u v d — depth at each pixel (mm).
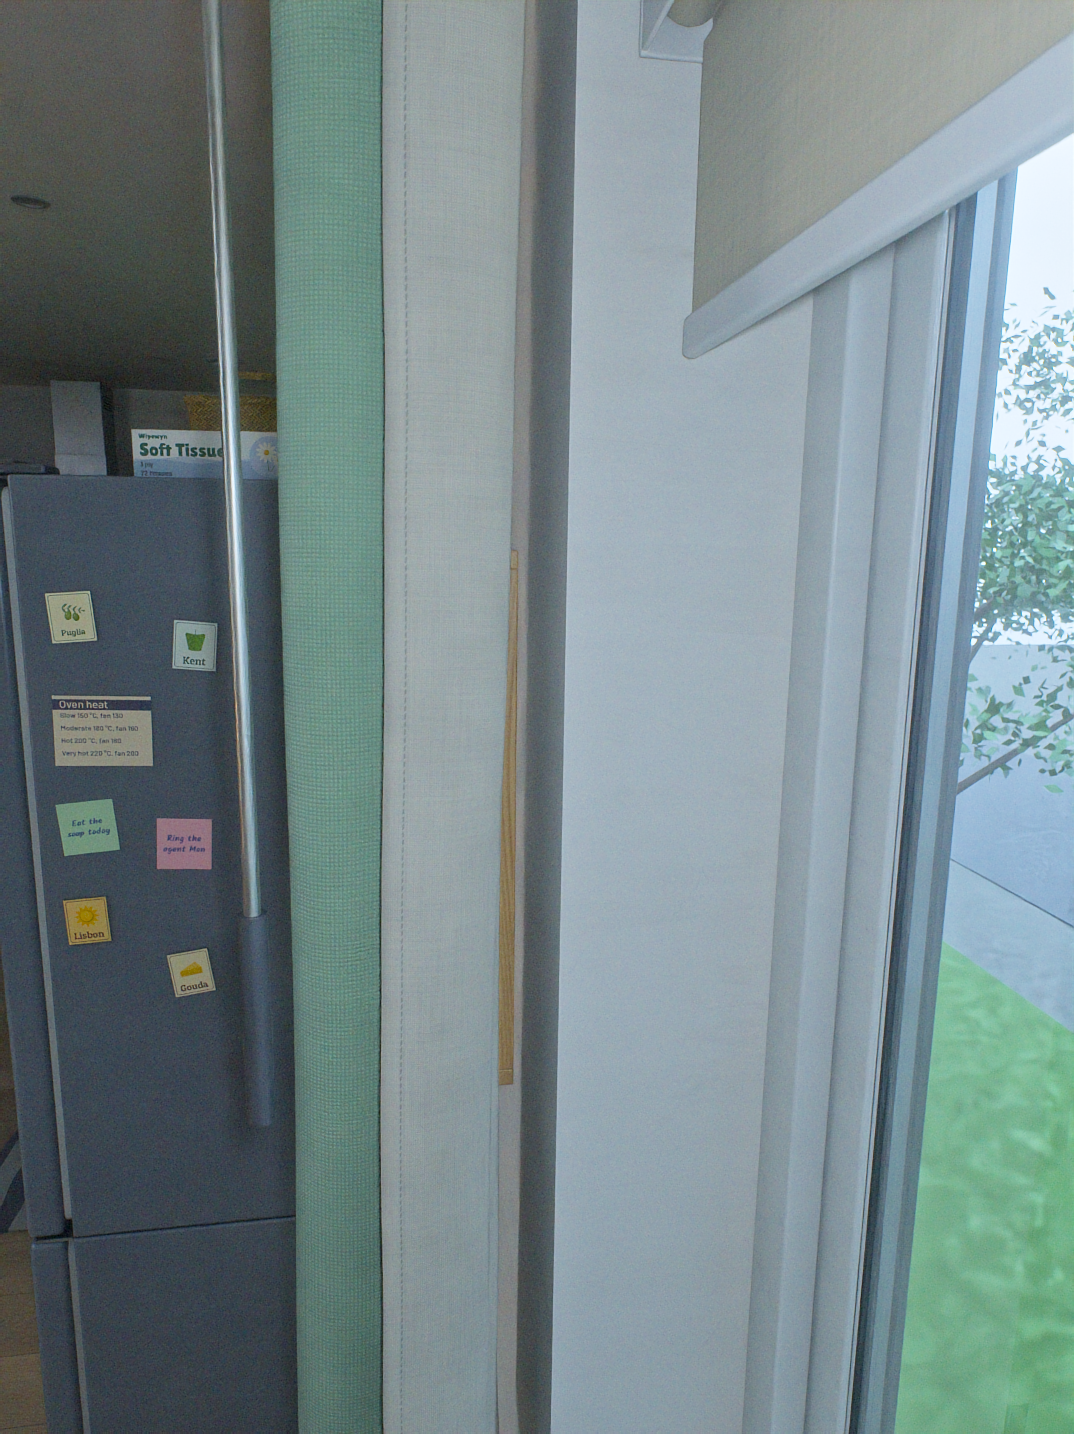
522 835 890
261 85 1696
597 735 679
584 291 622
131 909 1358
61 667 1283
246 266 2810
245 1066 503
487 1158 549
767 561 676
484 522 475
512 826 934
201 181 2152
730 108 539
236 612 459
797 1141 704
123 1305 1469
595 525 651
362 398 485
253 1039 497
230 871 1371
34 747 1296
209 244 2607
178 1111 1425
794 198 459
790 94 461
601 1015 721
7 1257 2317
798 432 662
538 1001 811
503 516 483
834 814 659
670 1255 771
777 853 720
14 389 5035
